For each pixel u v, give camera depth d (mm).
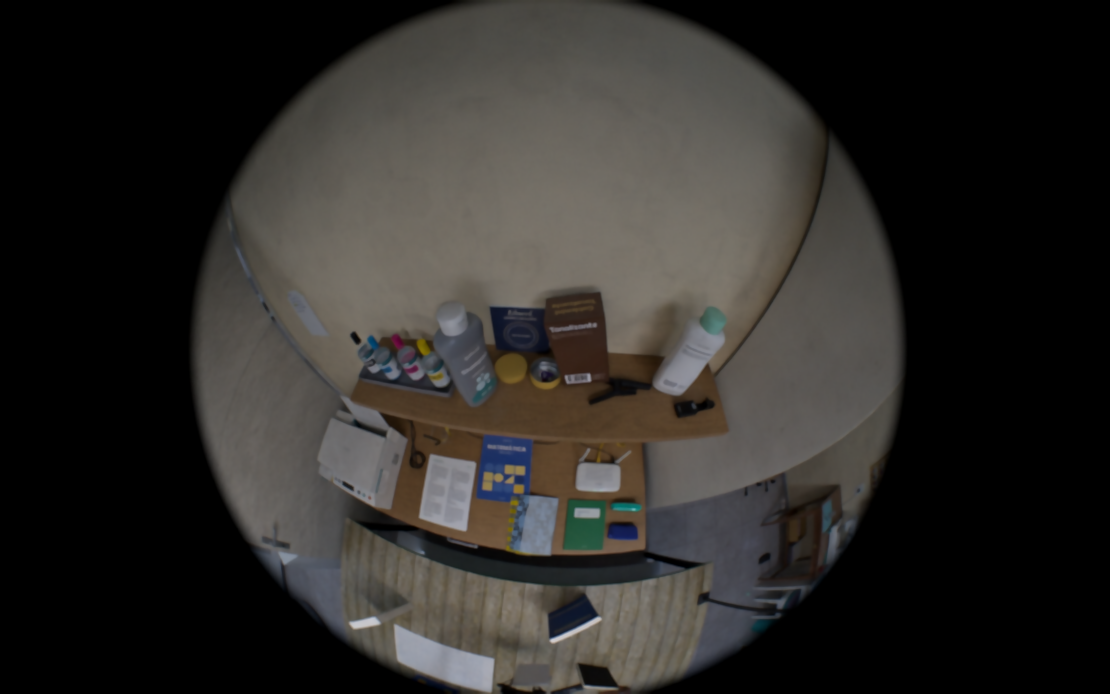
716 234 268
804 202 153
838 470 499
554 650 297
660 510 1271
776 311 312
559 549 632
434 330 492
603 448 904
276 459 412
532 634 364
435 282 389
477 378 359
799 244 217
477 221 299
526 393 437
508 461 841
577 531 675
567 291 391
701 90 102
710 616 492
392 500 682
